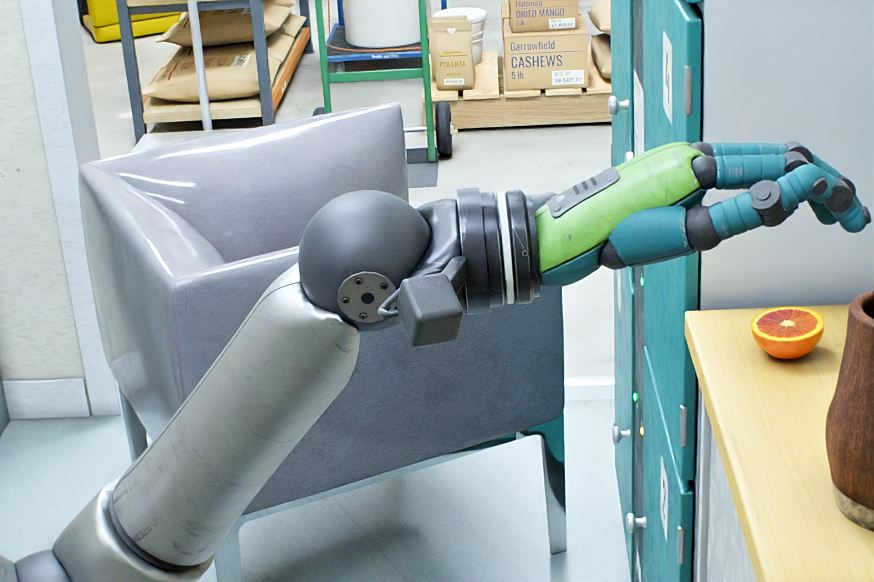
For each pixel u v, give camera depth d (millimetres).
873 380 1045
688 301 1508
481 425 2433
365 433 2329
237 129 4963
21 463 3077
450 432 2408
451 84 5034
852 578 1043
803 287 1494
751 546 1112
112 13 6688
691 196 686
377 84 5724
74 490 2959
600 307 3631
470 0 7061
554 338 2442
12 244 3094
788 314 1383
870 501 1079
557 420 2525
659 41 1610
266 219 2701
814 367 1355
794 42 1385
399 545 2701
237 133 2766
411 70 4624
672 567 1717
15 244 3093
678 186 685
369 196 715
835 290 1494
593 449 2983
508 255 701
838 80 1399
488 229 701
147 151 2700
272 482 2284
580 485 2856
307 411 751
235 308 2149
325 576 2622
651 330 1845
